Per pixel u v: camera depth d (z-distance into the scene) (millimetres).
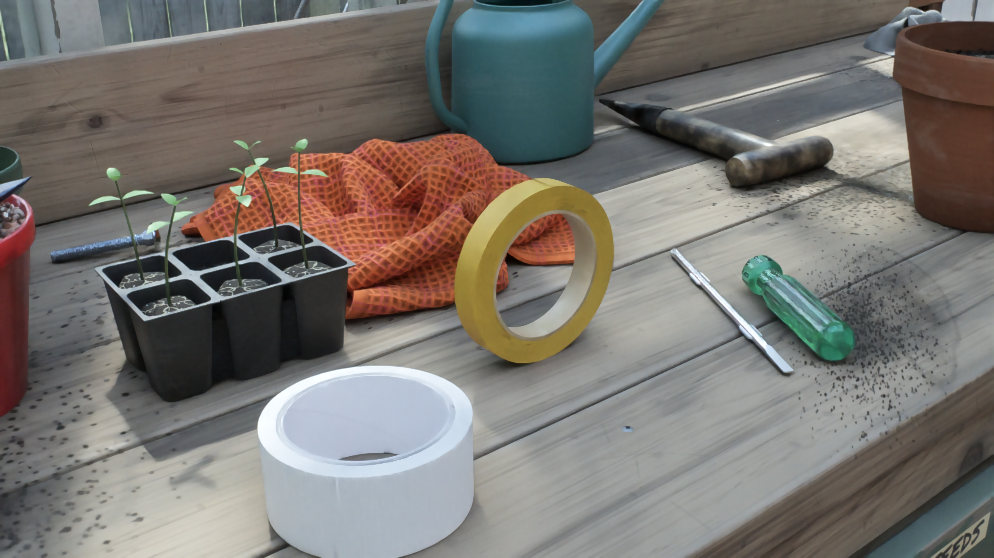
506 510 518
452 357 661
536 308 723
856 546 617
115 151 887
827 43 1481
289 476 476
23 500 529
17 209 609
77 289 756
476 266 600
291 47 961
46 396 620
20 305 591
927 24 880
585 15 1008
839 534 597
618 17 1211
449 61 1078
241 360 627
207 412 603
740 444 569
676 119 1048
